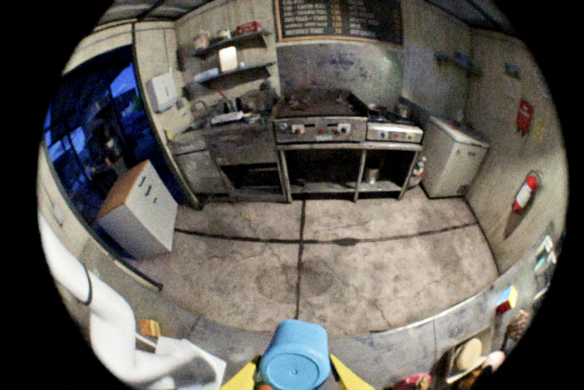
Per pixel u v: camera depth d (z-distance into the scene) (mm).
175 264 1235
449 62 983
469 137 1066
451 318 195
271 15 960
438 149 1370
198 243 1438
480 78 814
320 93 1499
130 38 383
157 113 1091
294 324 139
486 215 1080
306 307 1000
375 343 216
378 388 123
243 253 1364
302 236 1479
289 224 1582
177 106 1347
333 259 1280
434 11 584
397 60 1165
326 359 72
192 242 1444
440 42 856
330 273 1191
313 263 1269
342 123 1140
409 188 1796
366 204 1689
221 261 1299
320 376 59
